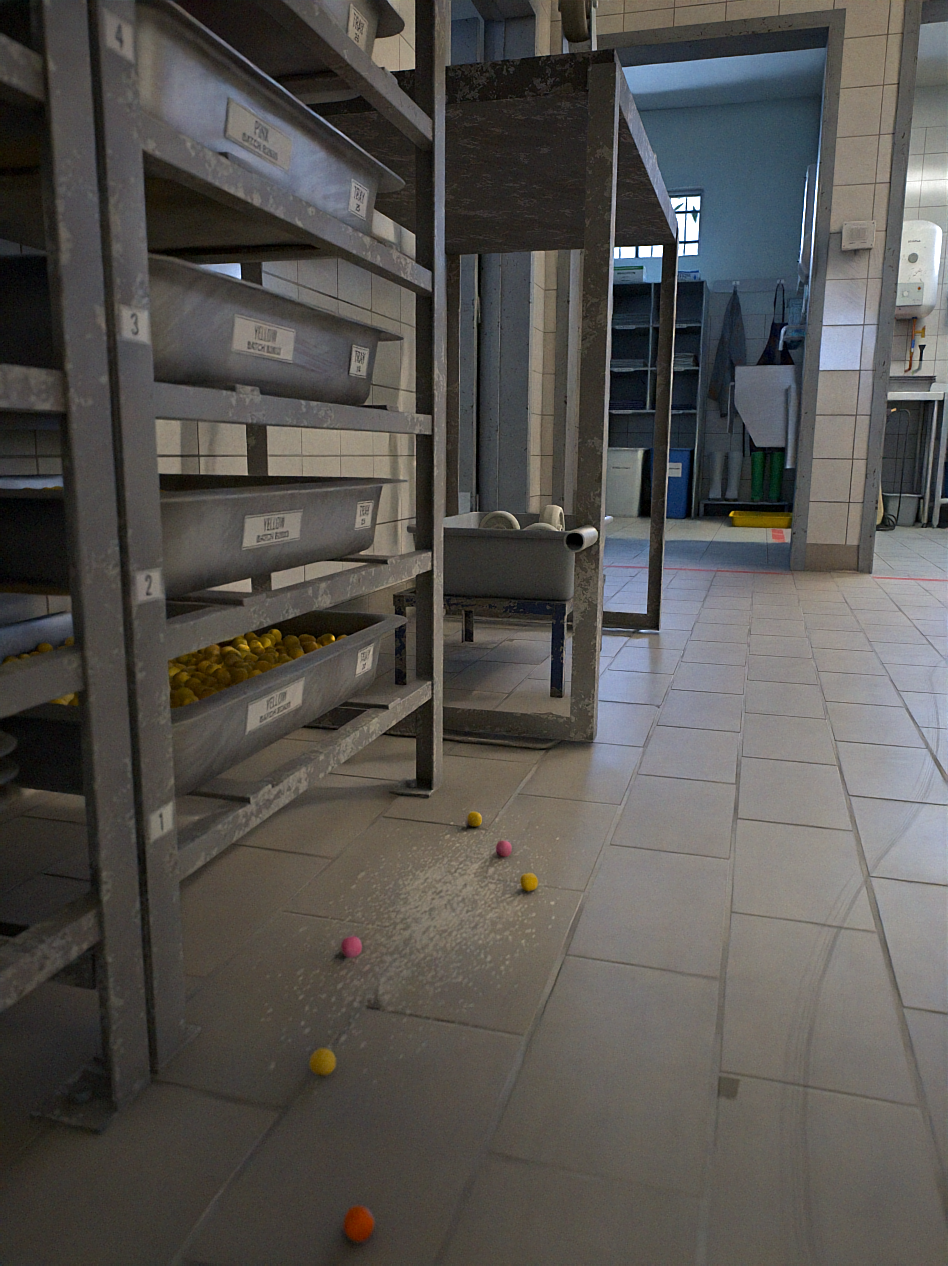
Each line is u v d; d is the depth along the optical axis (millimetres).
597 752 1567
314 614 1312
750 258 7206
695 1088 739
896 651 2406
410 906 1028
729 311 7209
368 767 1480
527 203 2058
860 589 3517
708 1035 807
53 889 1061
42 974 619
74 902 676
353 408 1030
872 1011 845
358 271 2289
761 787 1411
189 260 1183
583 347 1480
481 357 4002
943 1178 652
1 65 540
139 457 676
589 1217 613
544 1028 814
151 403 685
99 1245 588
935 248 6554
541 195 1993
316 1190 633
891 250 3757
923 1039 805
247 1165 657
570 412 4301
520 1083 743
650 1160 664
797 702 1898
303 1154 665
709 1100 728
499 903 1039
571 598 1938
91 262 616
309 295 2055
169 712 730
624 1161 662
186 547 821
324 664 1091
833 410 3920
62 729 832
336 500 1094
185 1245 590
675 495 7183
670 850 1183
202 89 795
